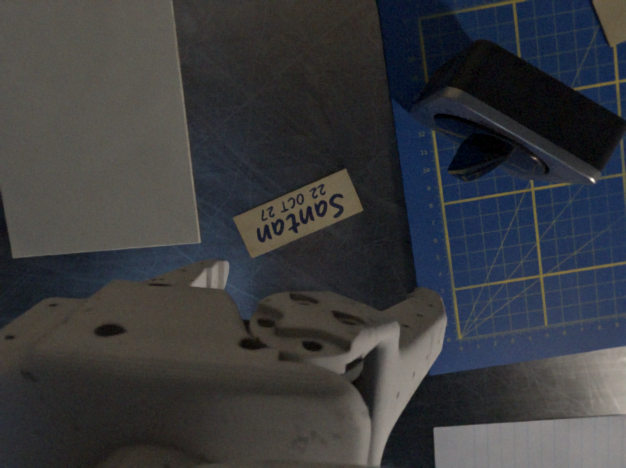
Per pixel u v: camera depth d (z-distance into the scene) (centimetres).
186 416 5.9
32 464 6.1
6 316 26.3
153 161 24.6
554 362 26.1
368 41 23.8
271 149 24.7
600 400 26.4
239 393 5.8
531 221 24.8
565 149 17.1
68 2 23.5
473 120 18.1
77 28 23.7
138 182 24.8
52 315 8.3
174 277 12.6
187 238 25.2
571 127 17.0
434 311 12.0
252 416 5.8
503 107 17.0
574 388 26.3
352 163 24.7
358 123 24.4
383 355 8.5
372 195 25.0
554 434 26.7
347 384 6.0
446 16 23.4
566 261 25.0
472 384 26.4
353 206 24.9
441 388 26.5
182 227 25.1
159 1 23.4
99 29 23.7
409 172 24.5
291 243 25.4
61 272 25.9
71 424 5.9
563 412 26.5
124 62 23.9
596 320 25.5
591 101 16.9
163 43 23.7
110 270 25.8
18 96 24.2
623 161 24.2
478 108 17.0
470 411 26.6
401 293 25.7
